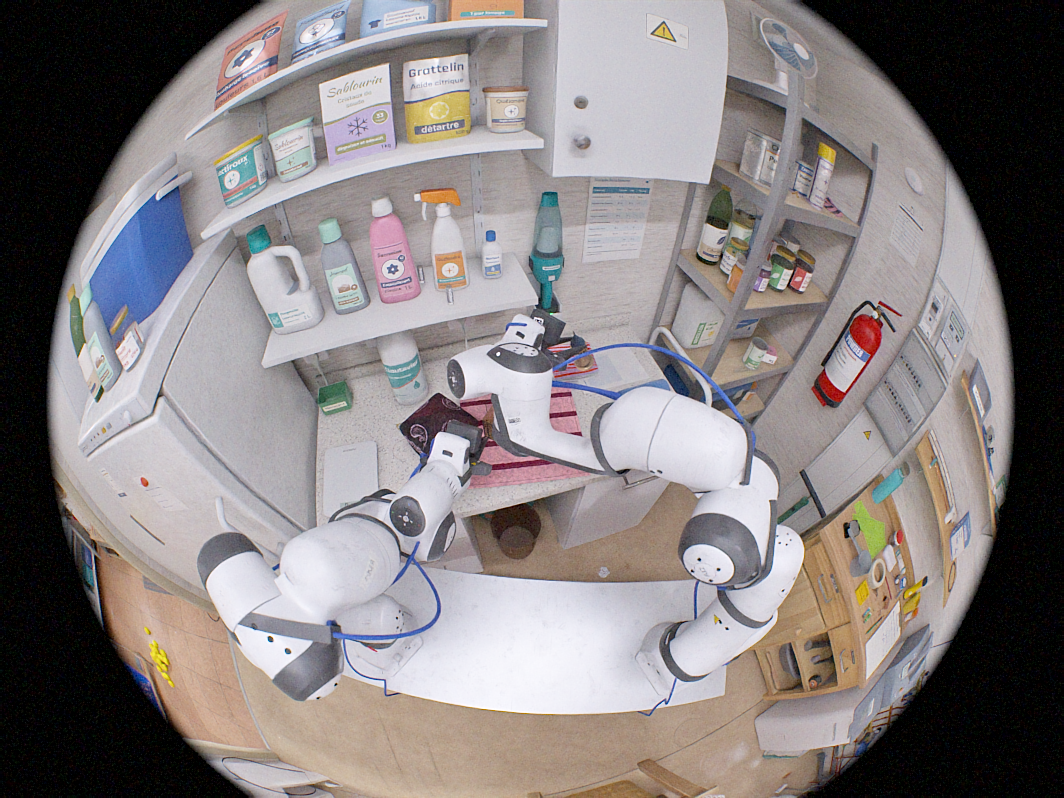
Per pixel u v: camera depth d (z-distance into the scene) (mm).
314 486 960
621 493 1208
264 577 284
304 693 221
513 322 705
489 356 613
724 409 1567
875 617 601
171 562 797
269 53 223
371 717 1094
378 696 1178
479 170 779
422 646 796
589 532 1480
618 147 616
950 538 354
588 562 1654
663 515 1798
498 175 816
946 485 479
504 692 728
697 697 684
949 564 294
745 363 1296
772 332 1467
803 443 1387
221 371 563
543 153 648
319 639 265
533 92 586
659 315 1350
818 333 1188
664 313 1394
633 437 444
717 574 358
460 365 603
